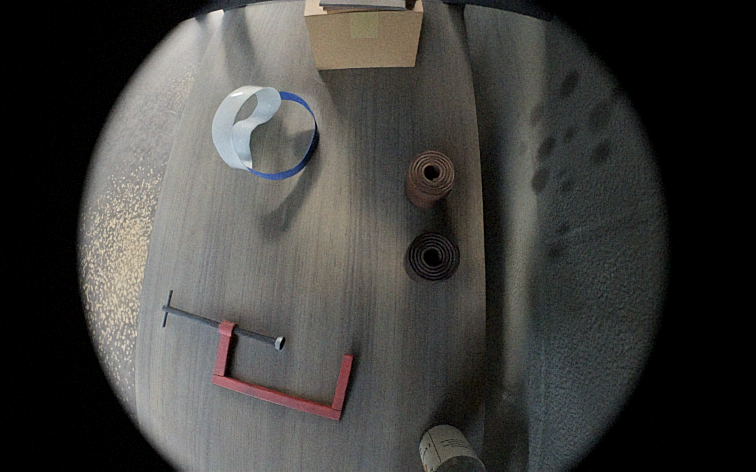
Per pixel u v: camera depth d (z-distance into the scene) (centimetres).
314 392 38.4
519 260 44.0
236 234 43.2
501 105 51.5
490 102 57.1
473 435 37.1
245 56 50.9
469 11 68.3
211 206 44.2
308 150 44.0
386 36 42.8
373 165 45.6
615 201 24.2
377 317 40.6
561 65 31.5
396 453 36.7
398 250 42.7
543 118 37.1
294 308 40.9
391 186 44.8
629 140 21.6
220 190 44.8
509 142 48.4
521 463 36.0
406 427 37.4
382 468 36.2
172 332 40.0
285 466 36.2
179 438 36.5
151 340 39.7
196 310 40.7
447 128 47.0
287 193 44.6
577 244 30.1
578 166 29.9
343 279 41.8
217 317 40.6
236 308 40.9
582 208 29.3
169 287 41.5
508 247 48.2
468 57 50.6
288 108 48.0
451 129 47.0
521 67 42.6
